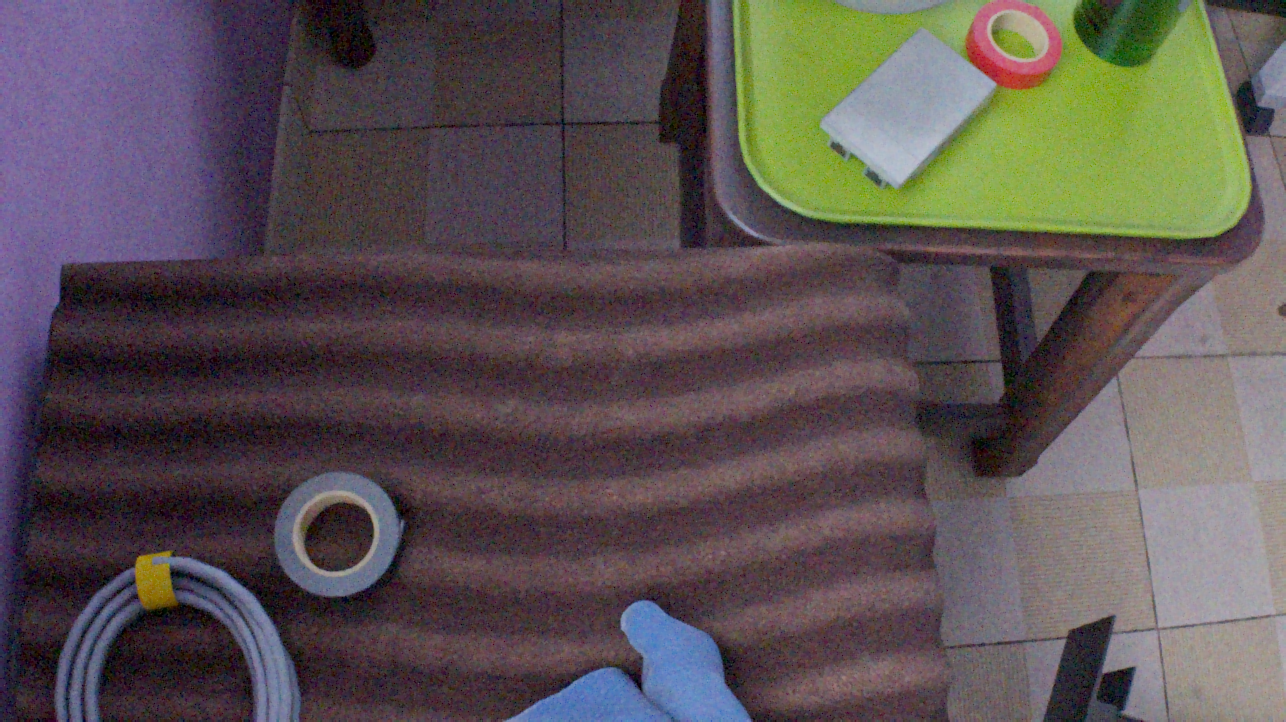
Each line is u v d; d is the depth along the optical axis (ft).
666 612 1.745
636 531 1.791
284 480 1.791
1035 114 2.265
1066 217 2.178
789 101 2.252
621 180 4.127
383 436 1.833
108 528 1.762
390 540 1.718
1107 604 3.607
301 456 1.814
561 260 1.950
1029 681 3.512
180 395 1.841
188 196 2.885
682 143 3.684
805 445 1.838
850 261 1.951
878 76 2.195
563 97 4.251
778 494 1.816
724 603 1.751
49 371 1.890
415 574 1.745
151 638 1.690
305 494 1.739
